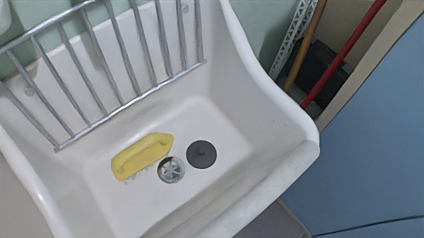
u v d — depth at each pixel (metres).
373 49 0.328
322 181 0.656
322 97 0.774
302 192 0.792
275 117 0.439
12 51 0.250
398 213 0.436
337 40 0.732
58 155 0.421
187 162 0.542
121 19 0.329
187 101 0.612
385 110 0.365
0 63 0.248
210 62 0.528
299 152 0.357
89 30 0.303
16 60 0.253
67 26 0.286
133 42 0.380
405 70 0.297
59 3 0.253
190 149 0.551
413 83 0.296
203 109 0.611
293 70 0.716
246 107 0.499
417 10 0.245
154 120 0.579
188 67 0.495
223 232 0.295
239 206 0.315
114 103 0.457
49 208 0.296
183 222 0.446
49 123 0.374
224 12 0.398
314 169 0.664
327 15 0.708
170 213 0.479
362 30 0.467
